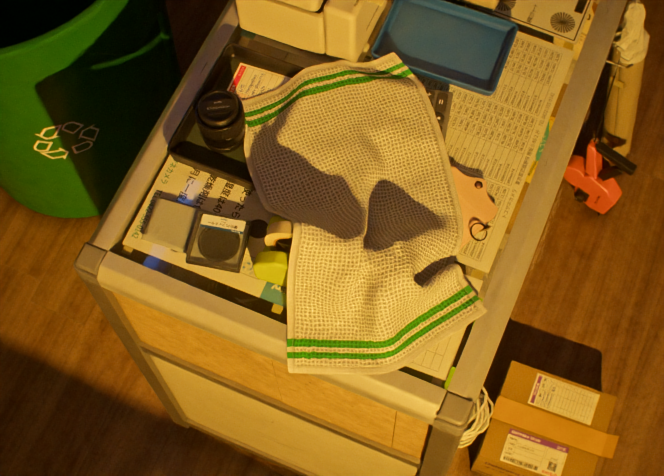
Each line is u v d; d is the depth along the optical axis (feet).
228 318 4.673
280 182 4.855
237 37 5.413
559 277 7.964
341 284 4.466
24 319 7.909
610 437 6.906
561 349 7.725
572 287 7.928
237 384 5.635
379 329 4.505
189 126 5.060
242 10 5.146
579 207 8.207
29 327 7.881
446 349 4.627
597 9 5.340
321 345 4.600
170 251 4.851
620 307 7.851
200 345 5.243
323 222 4.551
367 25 5.111
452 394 4.507
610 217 8.166
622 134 7.744
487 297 4.688
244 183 4.873
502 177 4.976
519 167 4.996
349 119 4.997
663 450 7.381
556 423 6.971
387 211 4.851
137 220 4.921
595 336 7.760
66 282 8.031
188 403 6.771
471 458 7.402
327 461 6.529
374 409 4.911
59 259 8.113
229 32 5.317
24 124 6.774
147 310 5.080
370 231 4.737
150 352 5.768
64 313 7.924
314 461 6.711
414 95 5.070
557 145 5.004
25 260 8.116
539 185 4.916
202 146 5.027
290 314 4.624
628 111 7.469
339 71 5.103
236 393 5.878
